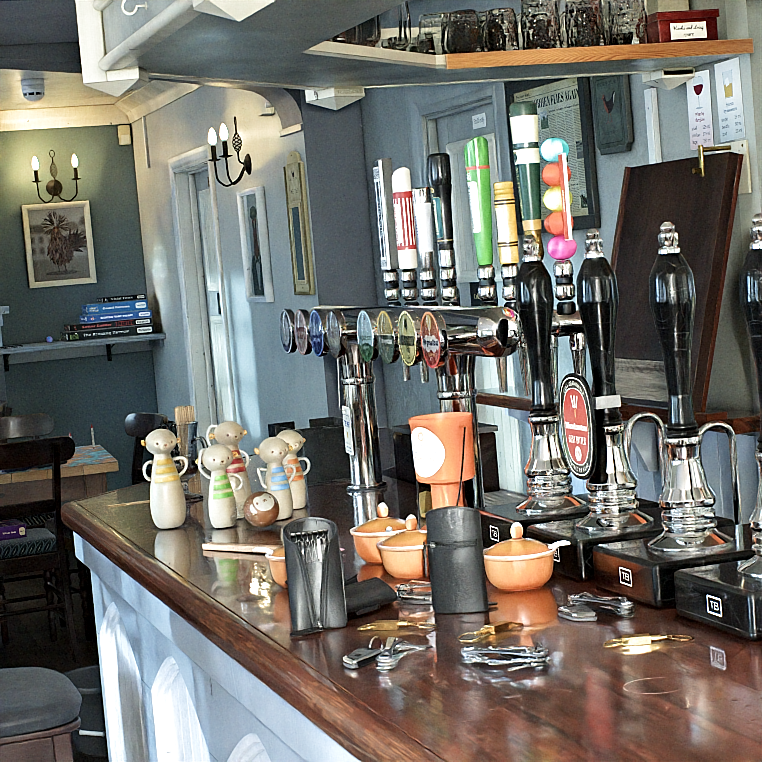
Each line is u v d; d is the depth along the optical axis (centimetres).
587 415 239.0
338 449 360.4
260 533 300.9
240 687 230.8
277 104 730.0
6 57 673.2
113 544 307.4
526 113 289.0
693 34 428.1
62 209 1051.4
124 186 1063.3
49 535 743.2
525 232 292.0
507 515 260.8
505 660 189.8
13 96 959.9
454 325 281.6
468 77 432.6
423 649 198.7
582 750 158.3
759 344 200.1
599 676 184.3
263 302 809.2
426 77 423.5
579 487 547.7
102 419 1065.1
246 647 217.2
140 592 295.7
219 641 230.4
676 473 222.2
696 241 438.9
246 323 843.6
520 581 231.6
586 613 211.0
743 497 452.0
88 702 574.0
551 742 161.7
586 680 183.1
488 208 311.8
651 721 165.8
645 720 166.3
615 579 223.9
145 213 1049.4
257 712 223.0
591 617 210.6
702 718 165.3
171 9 283.0
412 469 353.8
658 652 192.5
